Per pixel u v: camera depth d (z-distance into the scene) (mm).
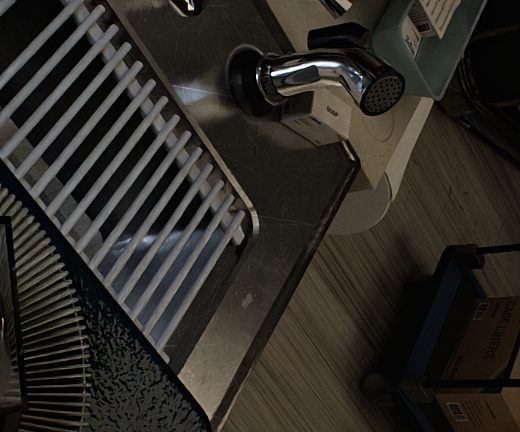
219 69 797
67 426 555
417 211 2807
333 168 899
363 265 2576
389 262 2669
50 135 664
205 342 749
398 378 2361
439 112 2964
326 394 2396
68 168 844
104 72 707
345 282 2507
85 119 795
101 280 690
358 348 2517
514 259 3220
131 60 746
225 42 806
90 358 627
